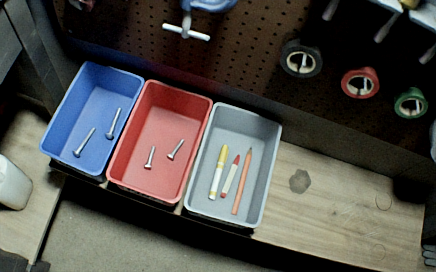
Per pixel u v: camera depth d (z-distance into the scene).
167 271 1.181
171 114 0.910
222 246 1.238
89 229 1.199
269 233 0.827
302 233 0.836
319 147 0.898
